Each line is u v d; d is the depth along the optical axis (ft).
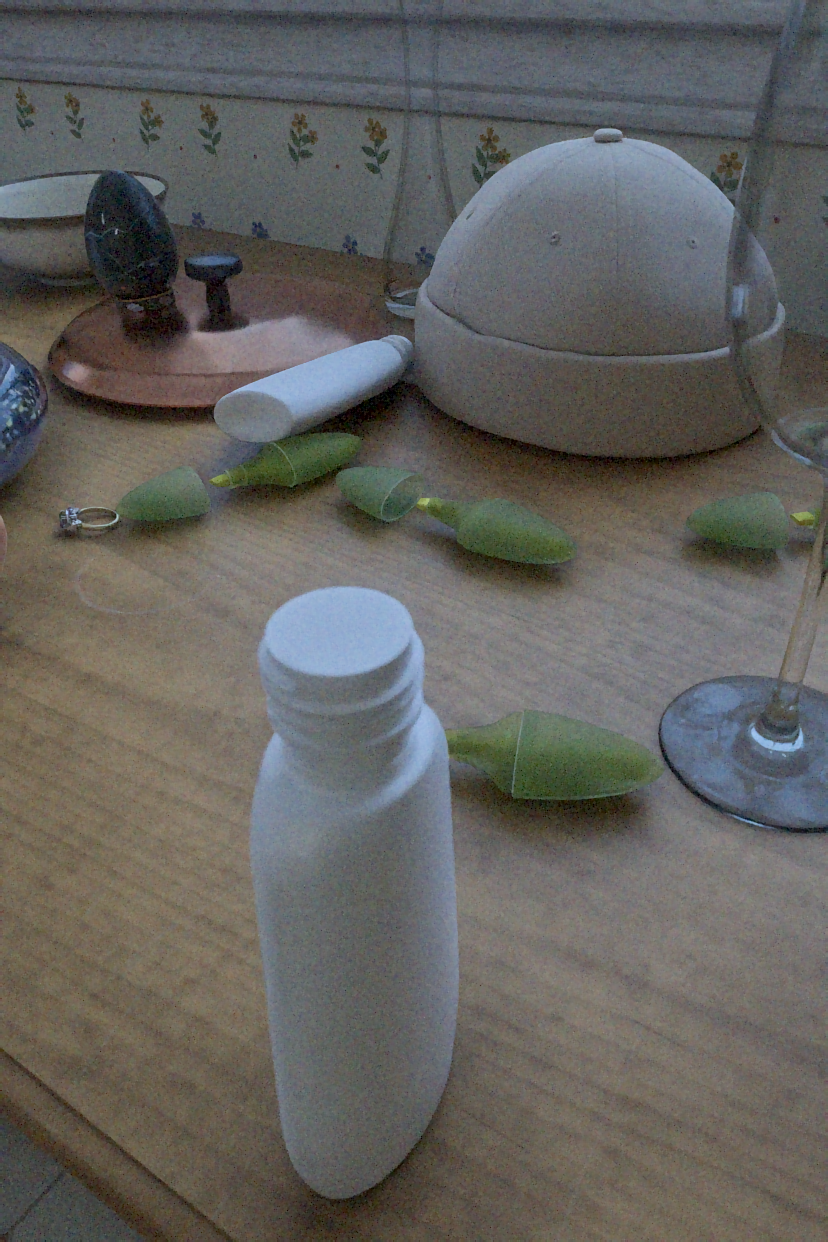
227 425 1.522
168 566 1.323
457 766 1.000
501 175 1.625
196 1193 0.670
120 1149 0.699
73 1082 0.737
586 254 1.434
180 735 1.049
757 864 0.888
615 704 1.072
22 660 1.162
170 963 0.820
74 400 1.790
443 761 0.527
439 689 1.100
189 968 0.815
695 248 1.445
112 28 2.767
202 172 2.911
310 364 1.591
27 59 3.027
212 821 0.948
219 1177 0.678
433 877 0.548
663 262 1.424
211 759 1.018
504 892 0.871
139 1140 0.700
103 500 1.478
